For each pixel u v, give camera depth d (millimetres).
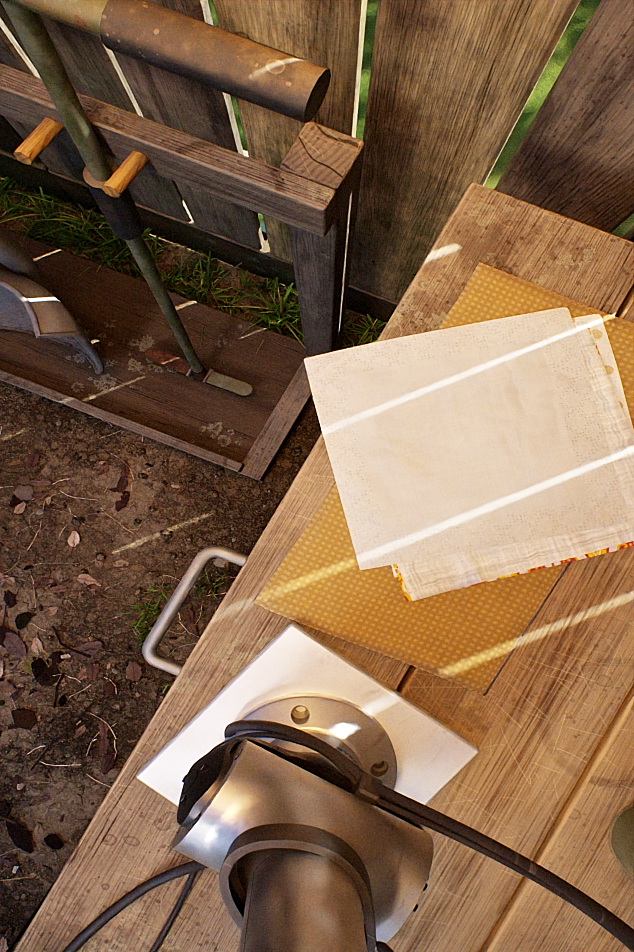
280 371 1292
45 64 455
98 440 1334
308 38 570
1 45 799
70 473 1330
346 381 504
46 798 1306
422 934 492
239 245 1195
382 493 496
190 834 350
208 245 1267
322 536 500
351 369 505
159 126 535
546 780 496
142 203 1182
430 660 496
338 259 716
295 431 1330
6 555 1322
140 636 1321
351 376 504
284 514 504
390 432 498
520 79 523
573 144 578
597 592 500
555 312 501
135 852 495
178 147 534
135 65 724
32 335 1297
